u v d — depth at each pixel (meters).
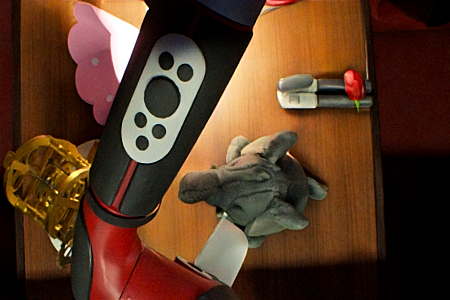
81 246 0.590
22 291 1.182
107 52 1.156
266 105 1.134
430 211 1.381
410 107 1.387
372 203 1.111
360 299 1.112
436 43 1.380
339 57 1.119
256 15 0.489
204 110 0.521
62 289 1.174
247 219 0.971
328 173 1.120
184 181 0.884
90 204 0.572
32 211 0.879
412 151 1.386
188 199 0.887
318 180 1.122
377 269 1.109
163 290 0.605
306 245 1.124
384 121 1.394
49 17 1.181
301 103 1.107
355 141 1.115
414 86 1.386
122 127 0.529
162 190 0.567
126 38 1.045
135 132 0.522
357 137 1.115
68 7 1.176
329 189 1.120
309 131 1.125
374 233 1.110
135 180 0.543
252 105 1.136
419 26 1.350
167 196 1.153
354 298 1.114
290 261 1.127
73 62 1.174
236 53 0.497
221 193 0.935
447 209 1.376
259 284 1.133
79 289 0.614
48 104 1.179
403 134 1.389
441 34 1.378
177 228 1.150
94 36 1.142
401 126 1.389
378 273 1.110
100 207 0.567
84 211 0.588
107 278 0.596
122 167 0.540
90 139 1.170
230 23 0.476
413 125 1.386
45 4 1.182
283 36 1.130
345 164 1.117
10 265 1.491
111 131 0.542
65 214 1.005
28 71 1.184
